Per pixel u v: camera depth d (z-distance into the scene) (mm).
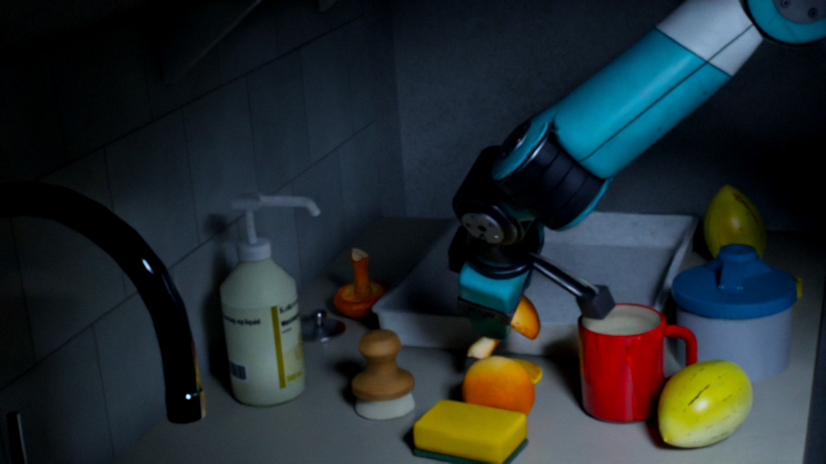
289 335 1319
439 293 1587
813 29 1003
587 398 1252
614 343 1210
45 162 1125
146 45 1273
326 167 1704
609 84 1031
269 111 1537
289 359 1324
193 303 1382
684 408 1159
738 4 1007
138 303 1278
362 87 1813
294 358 1330
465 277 1195
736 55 1016
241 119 1470
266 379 1319
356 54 1787
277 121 1559
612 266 1630
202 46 1280
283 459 1227
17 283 1095
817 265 1593
